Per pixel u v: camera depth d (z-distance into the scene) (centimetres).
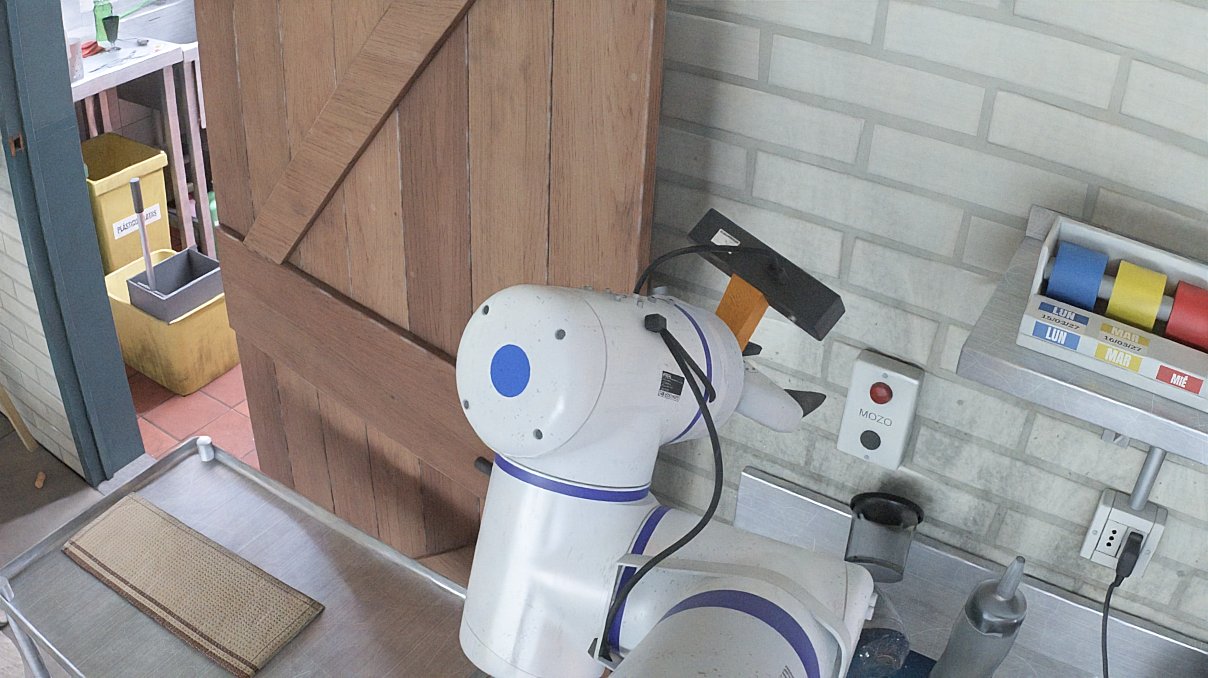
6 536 249.2
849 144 109.1
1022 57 94.7
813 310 71.0
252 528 144.9
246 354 181.6
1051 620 118.2
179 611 129.2
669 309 67.6
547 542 62.2
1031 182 99.9
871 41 102.8
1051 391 80.5
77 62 292.5
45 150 224.3
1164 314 81.9
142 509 144.7
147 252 287.2
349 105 129.2
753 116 113.8
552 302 58.3
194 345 303.1
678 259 128.0
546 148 111.6
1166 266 83.8
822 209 114.4
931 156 104.7
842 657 55.3
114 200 326.3
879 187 109.5
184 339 298.5
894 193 108.9
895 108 104.5
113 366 264.6
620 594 59.1
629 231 108.5
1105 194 95.7
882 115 105.8
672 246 127.6
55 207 232.4
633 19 97.1
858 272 115.3
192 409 303.1
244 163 156.1
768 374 128.3
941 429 118.5
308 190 143.3
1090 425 107.6
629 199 106.7
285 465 188.9
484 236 124.2
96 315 254.4
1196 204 90.6
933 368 115.7
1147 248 84.3
